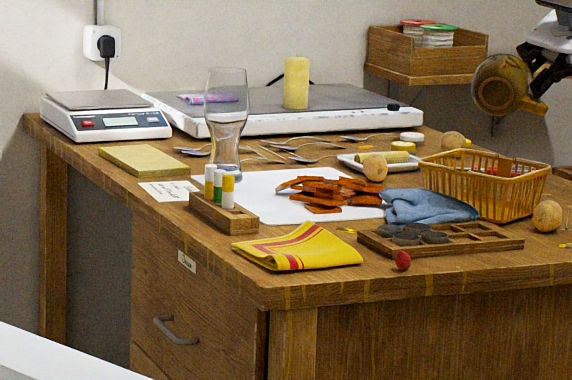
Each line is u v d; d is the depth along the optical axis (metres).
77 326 3.272
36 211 3.195
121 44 3.177
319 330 2.024
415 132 2.967
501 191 2.374
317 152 2.778
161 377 2.417
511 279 2.064
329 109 2.967
